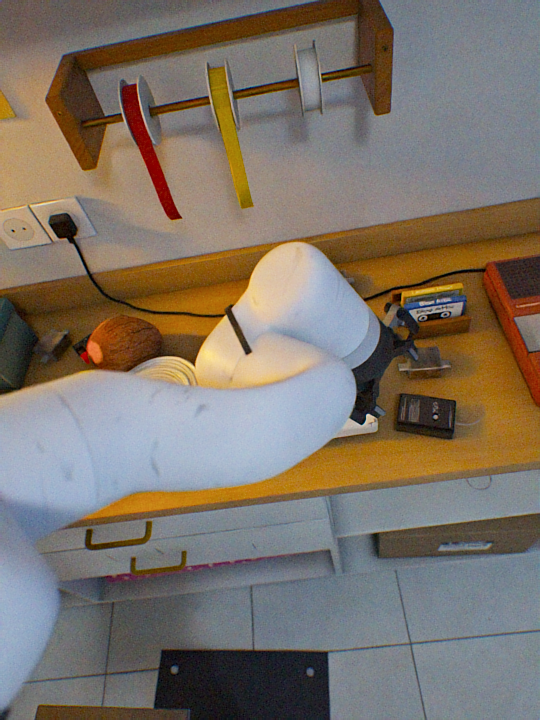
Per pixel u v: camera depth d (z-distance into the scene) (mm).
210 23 647
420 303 809
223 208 887
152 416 294
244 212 897
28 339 963
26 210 849
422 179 869
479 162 850
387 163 838
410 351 602
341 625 1421
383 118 773
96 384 293
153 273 971
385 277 950
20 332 941
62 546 940
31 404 267
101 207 866
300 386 329
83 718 669
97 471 273
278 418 316
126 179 826
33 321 1030
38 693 1439
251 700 1340
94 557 1015
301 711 1309
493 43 697
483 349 825
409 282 934
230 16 646
